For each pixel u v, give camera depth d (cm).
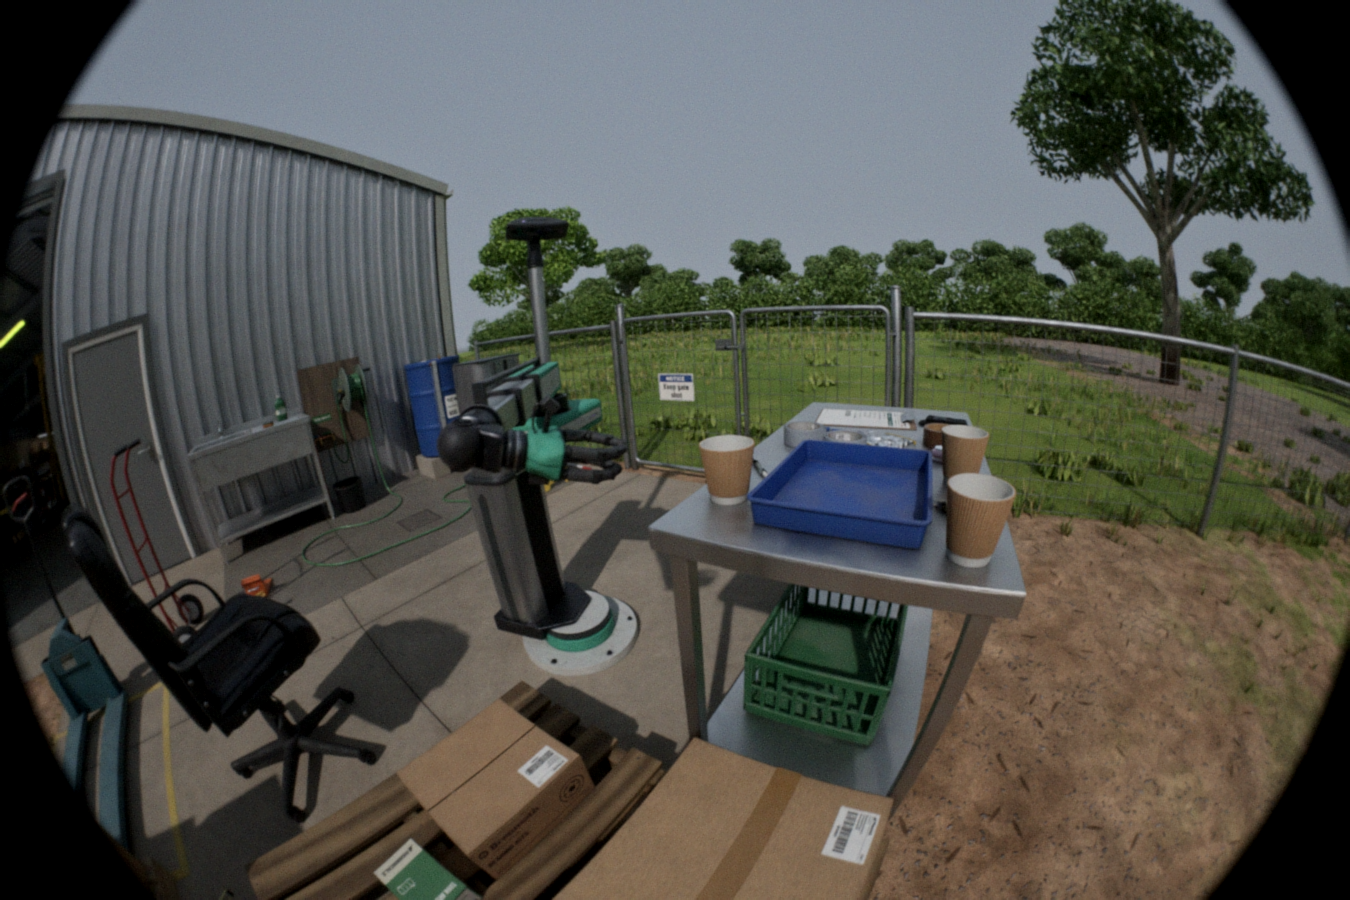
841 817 47.5
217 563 189.1
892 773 71.3
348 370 323.6
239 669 58.7
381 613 168.3
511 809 60.6
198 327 189.0
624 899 36.7
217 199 173.5
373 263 331.7
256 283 231.3
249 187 197.3
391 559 219.9
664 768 99.8
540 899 55.5
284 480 277.1
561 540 244.2
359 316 329.9
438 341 412.3
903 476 81.7
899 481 79.5
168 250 144.9
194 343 187.9
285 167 222.3
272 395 262.5
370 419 354.1
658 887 38.9
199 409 198.7
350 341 323.9
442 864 52.9
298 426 246.6
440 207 379.7
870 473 85.2
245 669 60.0
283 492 275.2
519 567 141.1
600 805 76.1
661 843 47.0
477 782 66.0
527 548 143.3
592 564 216.8
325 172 258.7
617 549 231.1
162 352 160.4
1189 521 131.5
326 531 254.8
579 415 135.6
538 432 61.0
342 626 153.9
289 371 274.9
